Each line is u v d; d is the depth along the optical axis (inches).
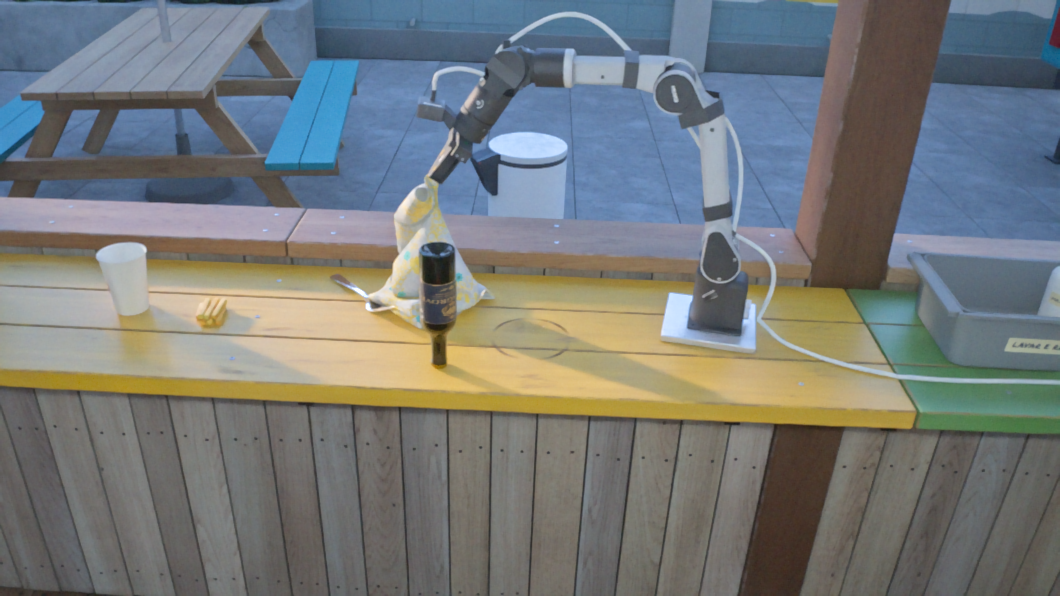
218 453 73.92
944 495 73.08
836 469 72.13
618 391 51.09
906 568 77.27
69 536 79.52
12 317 56.43
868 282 63.24
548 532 76.76
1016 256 64.50
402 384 51.09
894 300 61.96
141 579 81.83
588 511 75.40
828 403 50.56
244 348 54.00
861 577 78.04
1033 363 53.78
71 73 138.55
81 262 63.61
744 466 72.39
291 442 73.00
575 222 67.51
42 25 244.79
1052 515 73.79
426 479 74.32
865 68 55.85
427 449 72.75
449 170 55.24
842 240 61.73
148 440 73.52
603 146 204.37
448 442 72.88
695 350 55.30
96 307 57.90
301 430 72.34
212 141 200.34
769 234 66.61
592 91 246.03
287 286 61.24
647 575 78.73
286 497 75.98
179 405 71.64
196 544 79.20
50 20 244.03
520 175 128.73
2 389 71.64
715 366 53.73
